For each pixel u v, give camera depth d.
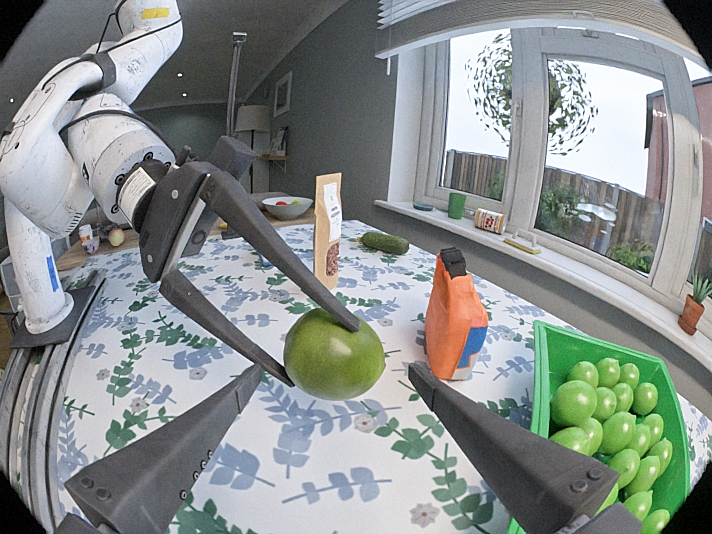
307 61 1.794
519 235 0.869
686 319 0.248
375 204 1.275
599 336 0.502
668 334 0.275
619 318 0.446
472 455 0.067
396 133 1.141
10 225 0.118
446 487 0.172
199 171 0.139
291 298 0.472
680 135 0.213
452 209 1.007
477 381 0.302
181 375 0.268
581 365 0.241
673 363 0.257
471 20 0.532
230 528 0.119
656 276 0.409
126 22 0.124
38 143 0.067
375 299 0.491
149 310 0.378
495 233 0.869
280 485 0.170
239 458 0.188
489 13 0.472
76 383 0.187
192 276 0.514
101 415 0.169
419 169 1.264
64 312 0.233
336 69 1.443
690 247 0.278
